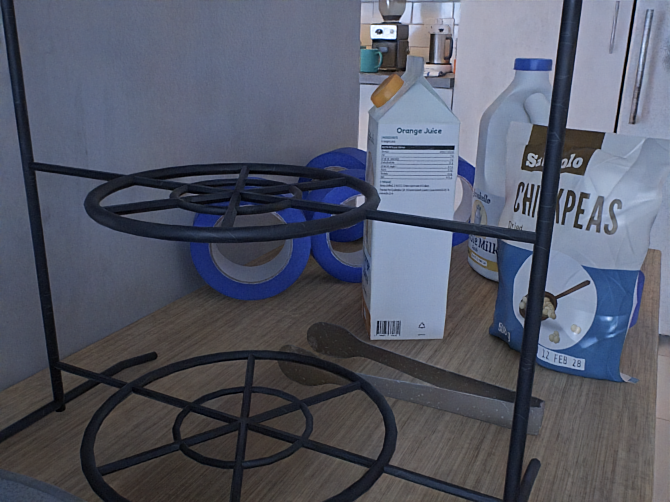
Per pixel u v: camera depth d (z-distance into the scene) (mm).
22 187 473
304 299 656
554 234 493
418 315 564
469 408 450
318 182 355
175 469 397
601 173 469
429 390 457
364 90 2687
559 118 250
